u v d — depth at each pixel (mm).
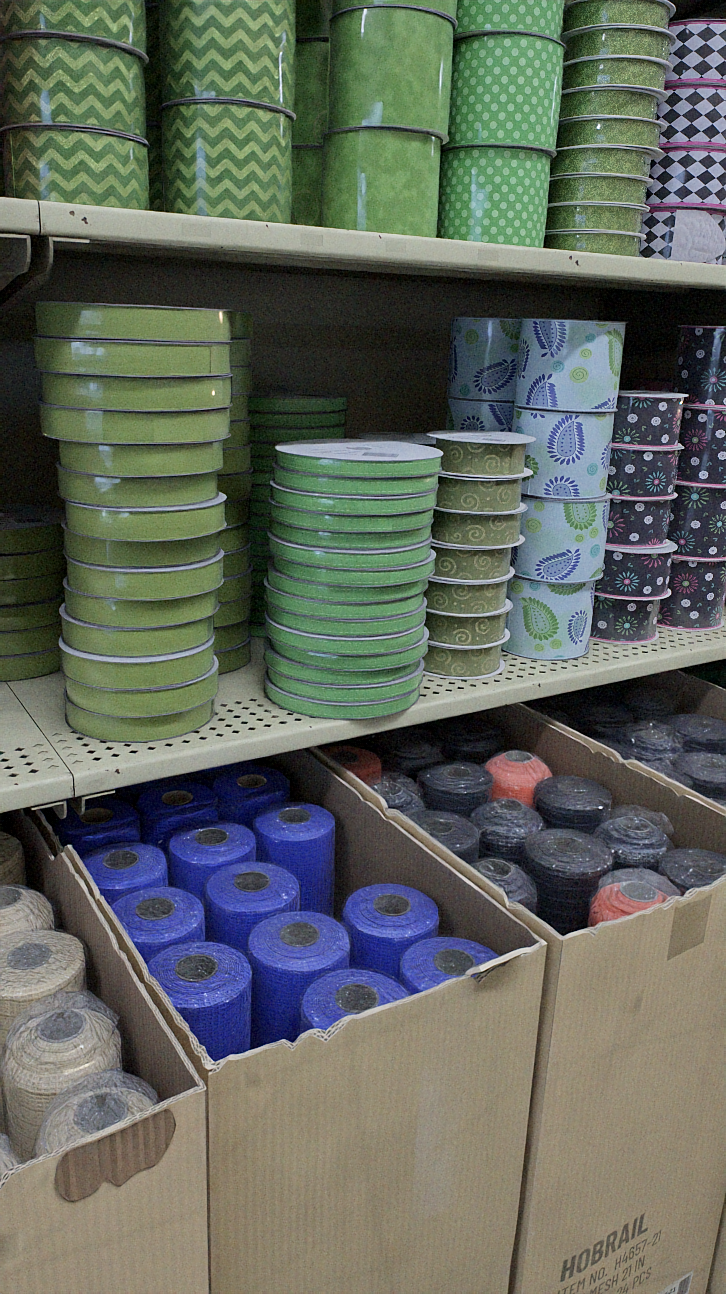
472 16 1003
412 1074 765
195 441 890
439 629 1165
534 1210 911
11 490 1241
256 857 1073
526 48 1005
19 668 1113
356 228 997
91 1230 614
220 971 820
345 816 1088
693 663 1323
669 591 1344
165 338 837
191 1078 650
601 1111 915
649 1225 1028
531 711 1298
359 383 1459
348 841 1090
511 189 1051
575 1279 980
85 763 918
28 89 804
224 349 894
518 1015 820
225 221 823
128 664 933
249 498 1154
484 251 964
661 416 1242
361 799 1056
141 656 943
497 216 1058
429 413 1540
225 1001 794
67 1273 613
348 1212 776
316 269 1364
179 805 1094
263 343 1360
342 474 968
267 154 900
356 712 1041
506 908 876
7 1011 786
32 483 1252
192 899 925
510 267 986
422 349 1500
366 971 833
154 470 879
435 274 1248
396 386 1494
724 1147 1071
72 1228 606
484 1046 804
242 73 867
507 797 1207
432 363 1517
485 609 1154
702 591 1386
